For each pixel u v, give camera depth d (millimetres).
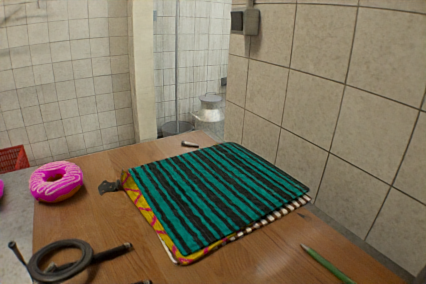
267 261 298
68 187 362
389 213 401
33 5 1289
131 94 1957
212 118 2120
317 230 350
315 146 533
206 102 2085
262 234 343
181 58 2110
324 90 483
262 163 504
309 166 558
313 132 530
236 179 447
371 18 362
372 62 382
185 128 2287
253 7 600
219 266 289
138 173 443
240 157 520
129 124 2072
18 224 303
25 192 372
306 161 564
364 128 423
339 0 402
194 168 472
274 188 427
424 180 338
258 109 673
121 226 336
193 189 413
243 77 699
